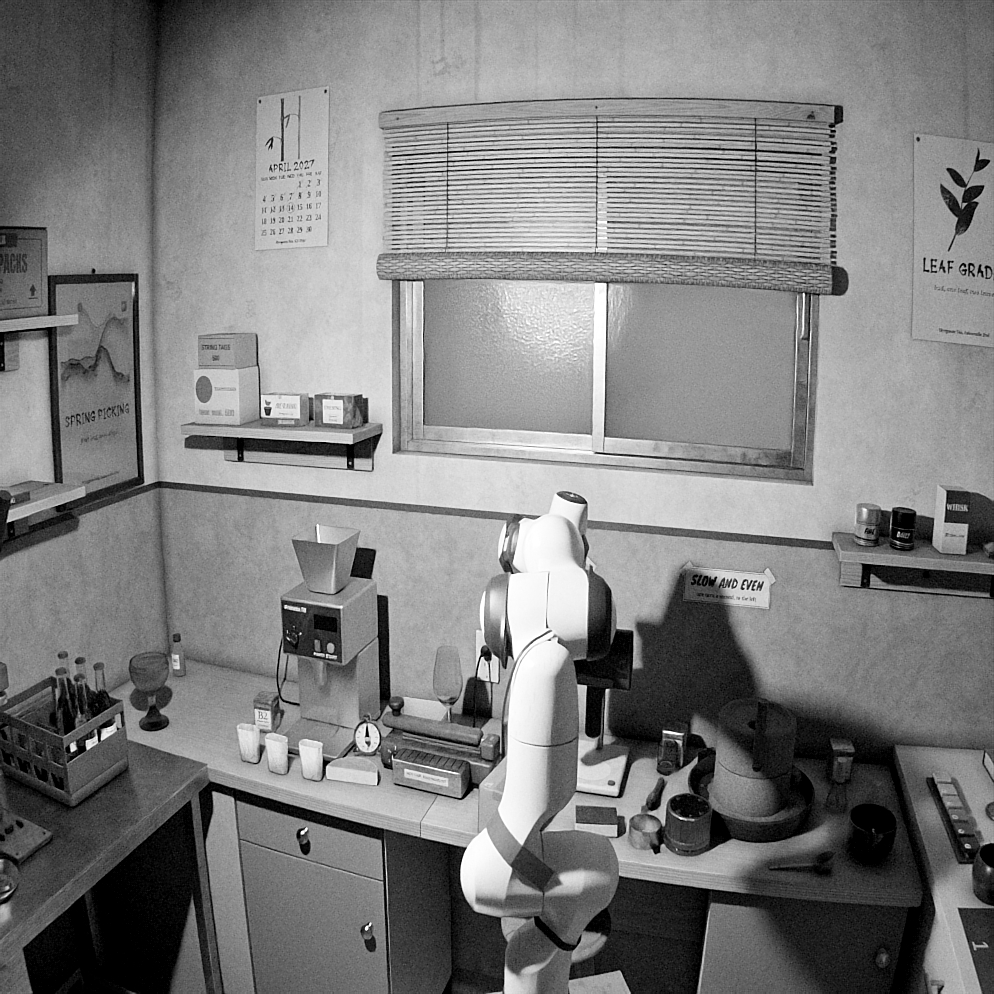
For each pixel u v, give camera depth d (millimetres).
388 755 2122
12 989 1351
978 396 1875
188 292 2540
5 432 1999
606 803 1985
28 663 2111
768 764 1822
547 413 2359
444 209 2364
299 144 2346
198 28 2400
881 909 1632
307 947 2130
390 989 2083
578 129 2078
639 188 2153
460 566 2381
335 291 2380
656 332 2197
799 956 1706
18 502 1832
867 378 1965
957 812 1674
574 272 2102
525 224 2159
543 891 1225
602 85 2064
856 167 1895
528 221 2295
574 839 1253
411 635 2462
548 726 1192
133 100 2384
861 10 1824
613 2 2020
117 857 1686
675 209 2132
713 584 2164
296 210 2379
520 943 1274
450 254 2204
